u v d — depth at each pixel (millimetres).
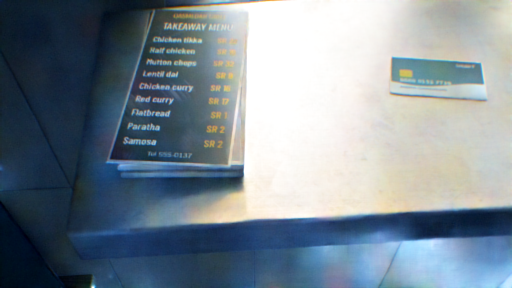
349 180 367
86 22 507
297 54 447
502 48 440
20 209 780
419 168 370
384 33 458
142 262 942
